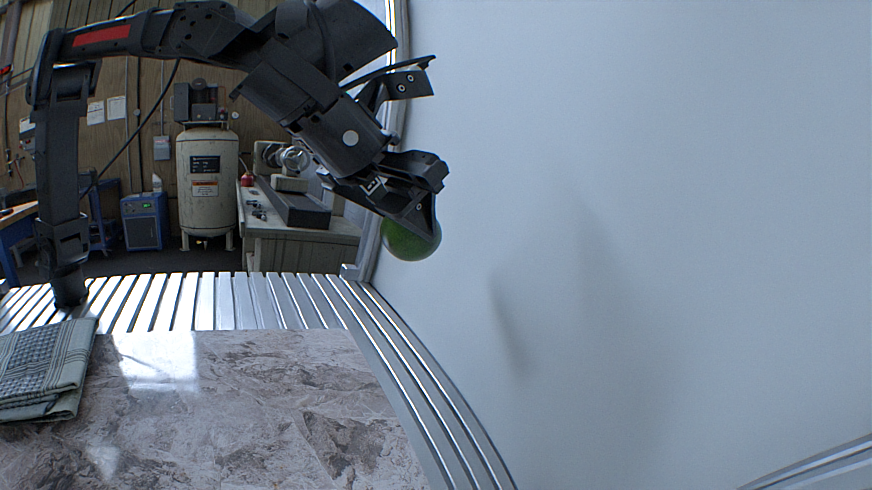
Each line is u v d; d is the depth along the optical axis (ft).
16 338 1.113
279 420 0.935
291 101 0.451
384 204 0.578
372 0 1.473
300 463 0.816
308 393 1.032
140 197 8.226
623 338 0.298
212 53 0.381
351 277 1.815
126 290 1.605
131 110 7.266
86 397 0.965
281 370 1.119
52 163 0.873
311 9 0.233
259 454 0.836
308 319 1.423
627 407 0.278
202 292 1.595
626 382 0.289
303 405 0.988
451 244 1.040
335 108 0.456
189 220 8.596
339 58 0.337
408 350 1.273
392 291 1.575
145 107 7.268
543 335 0.635
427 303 1.267
